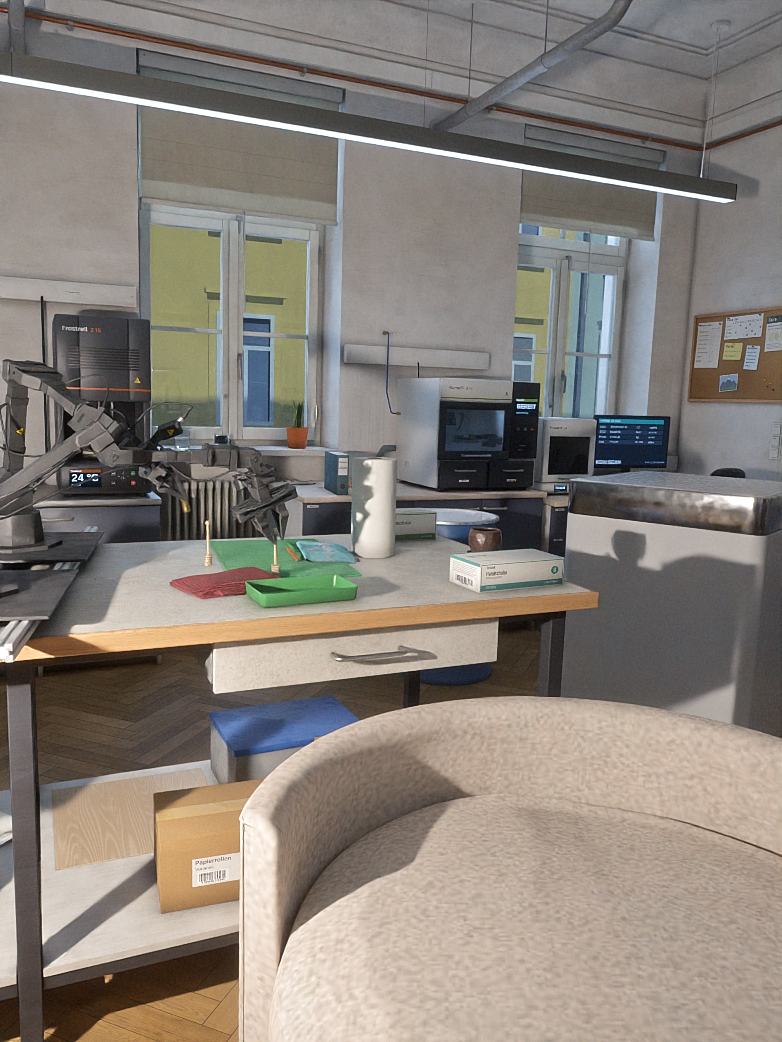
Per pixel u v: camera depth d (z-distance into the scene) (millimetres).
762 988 1062
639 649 2913
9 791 2159
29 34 3775
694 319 5495
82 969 1535
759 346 5017
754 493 2728
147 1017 1664
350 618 1588
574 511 3024
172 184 4156
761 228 4994
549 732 1641
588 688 3055
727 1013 1009
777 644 2926
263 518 1803
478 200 4811
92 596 1646
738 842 1485
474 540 2099
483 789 1639
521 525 4443
